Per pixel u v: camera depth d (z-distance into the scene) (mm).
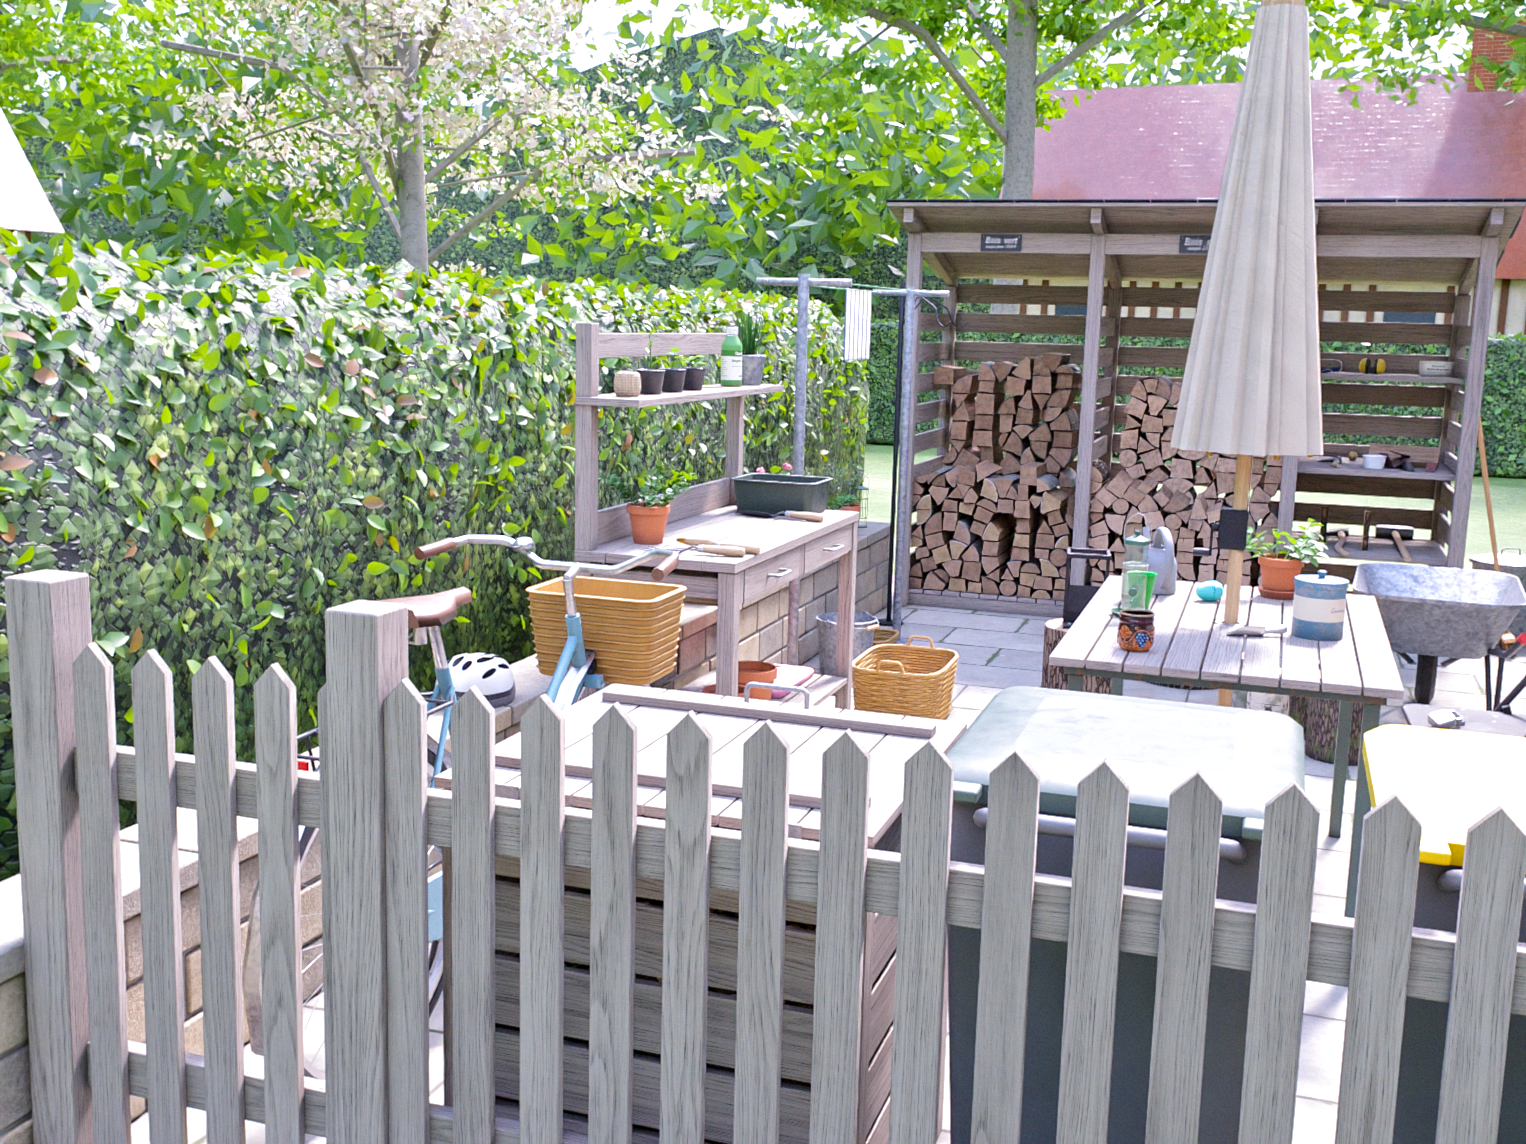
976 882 2040
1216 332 3936
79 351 3439
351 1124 2394
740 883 2132
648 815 2276
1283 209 3853
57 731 2472
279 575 4068
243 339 3981
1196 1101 1970
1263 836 1892
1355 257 7778
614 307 6510
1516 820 1970
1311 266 3895
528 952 2261
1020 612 8103
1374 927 1866
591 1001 2239
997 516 8323
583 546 4370
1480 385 7163
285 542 4077
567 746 2573
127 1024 2831
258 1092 2487
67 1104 2578
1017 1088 2046
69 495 3304
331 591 4322
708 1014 2317
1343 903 4131
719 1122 2339
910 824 2038
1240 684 3611
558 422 5581
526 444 5381
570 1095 2418
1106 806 1949
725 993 2482
